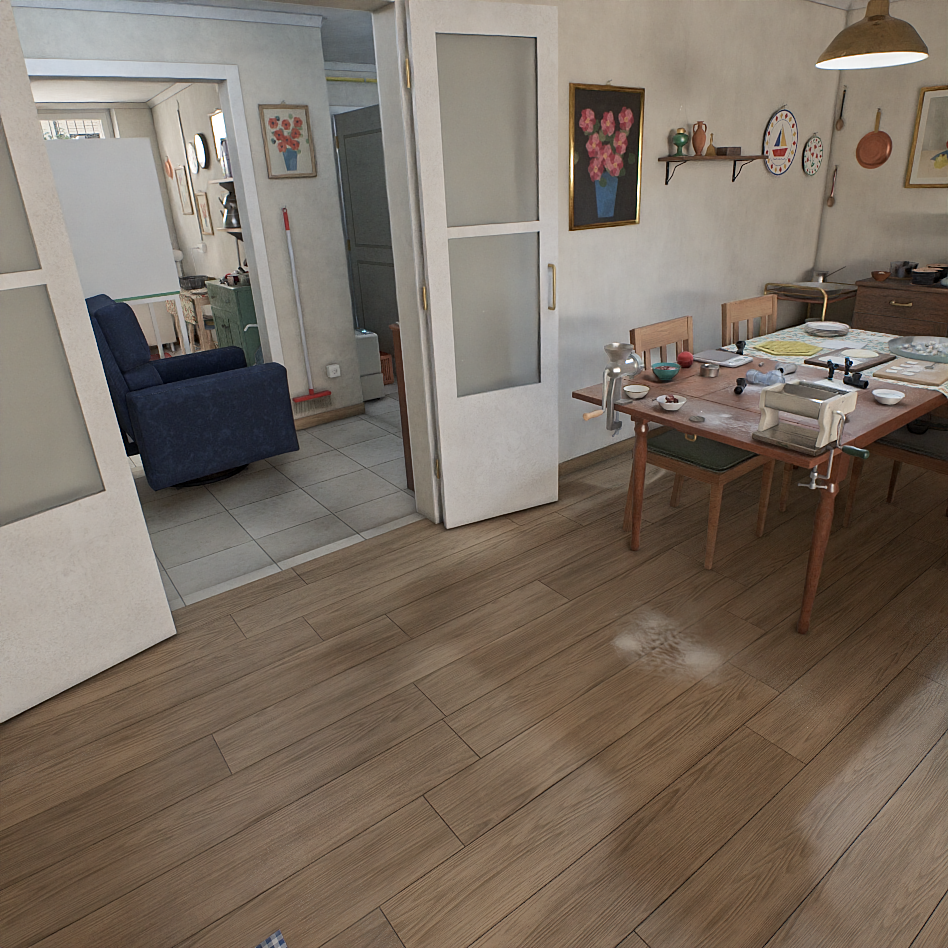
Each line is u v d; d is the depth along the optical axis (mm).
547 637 2295
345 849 1579
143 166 4019
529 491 3164
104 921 1431
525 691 2055
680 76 3210
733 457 2511
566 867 1511
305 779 1778
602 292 3328
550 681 2091
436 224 2530
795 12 3588
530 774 1761
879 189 4017
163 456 3314
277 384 3584
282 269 4063
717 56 3323
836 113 4088
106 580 2159
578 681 2084
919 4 3574
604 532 2957
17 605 1968
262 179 3835
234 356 4071
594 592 2531
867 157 3993
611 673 2110
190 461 3407
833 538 2808
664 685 2047
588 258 3202
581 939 1359
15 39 1642
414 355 2839
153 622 2320
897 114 3822
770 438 1834
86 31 3132
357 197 5275
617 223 3227
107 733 1961
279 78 3722
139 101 6329
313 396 4383
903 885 1419
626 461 3682
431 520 3135
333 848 1583
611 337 3465
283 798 1723
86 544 2084
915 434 2626
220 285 4816
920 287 3592
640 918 1393
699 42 3218
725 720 1901
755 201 3867
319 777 1783
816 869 1468
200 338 6066
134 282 4184
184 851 1589
